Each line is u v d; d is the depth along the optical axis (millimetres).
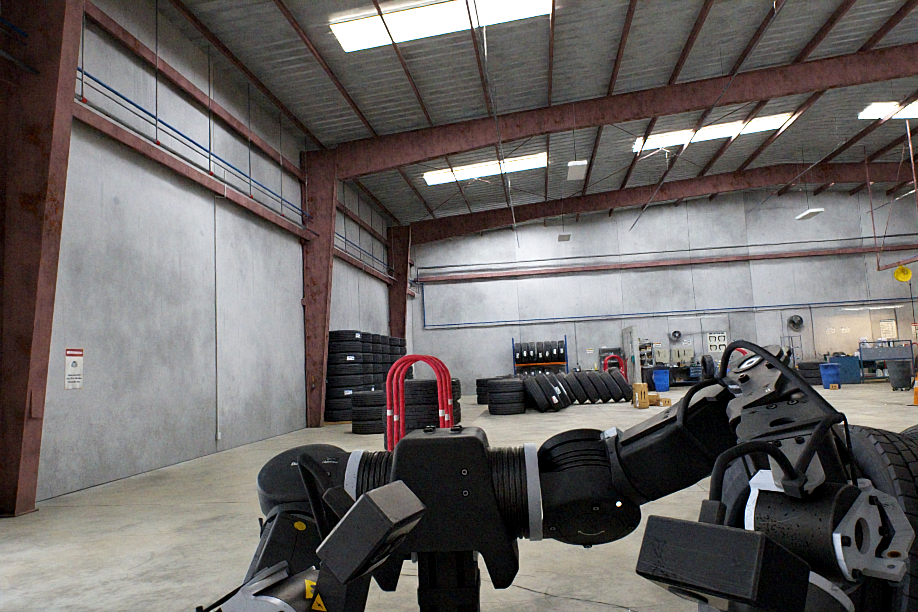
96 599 3850
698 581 300
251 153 13384
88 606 3735
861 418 11624
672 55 14064
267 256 13869
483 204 24678
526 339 28719
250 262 13019
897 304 26833
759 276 27666
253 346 12920
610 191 24273
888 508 409
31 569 4555
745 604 285
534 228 29150
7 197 6964
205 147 11483
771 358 468
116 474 8571
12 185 6970
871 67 14664
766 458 437
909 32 14415
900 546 372
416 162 15890
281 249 14665
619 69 14450
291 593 323
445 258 29560
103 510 6563
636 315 28189
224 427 11546
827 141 21647
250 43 11491
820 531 352
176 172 10265
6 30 7114
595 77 14685
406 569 4135
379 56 12519
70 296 7926
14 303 6830
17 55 7119
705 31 13167
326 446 724
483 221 24835
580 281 28650
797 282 27438
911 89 17507
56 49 7060
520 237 29195
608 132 18429
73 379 7887
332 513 653
